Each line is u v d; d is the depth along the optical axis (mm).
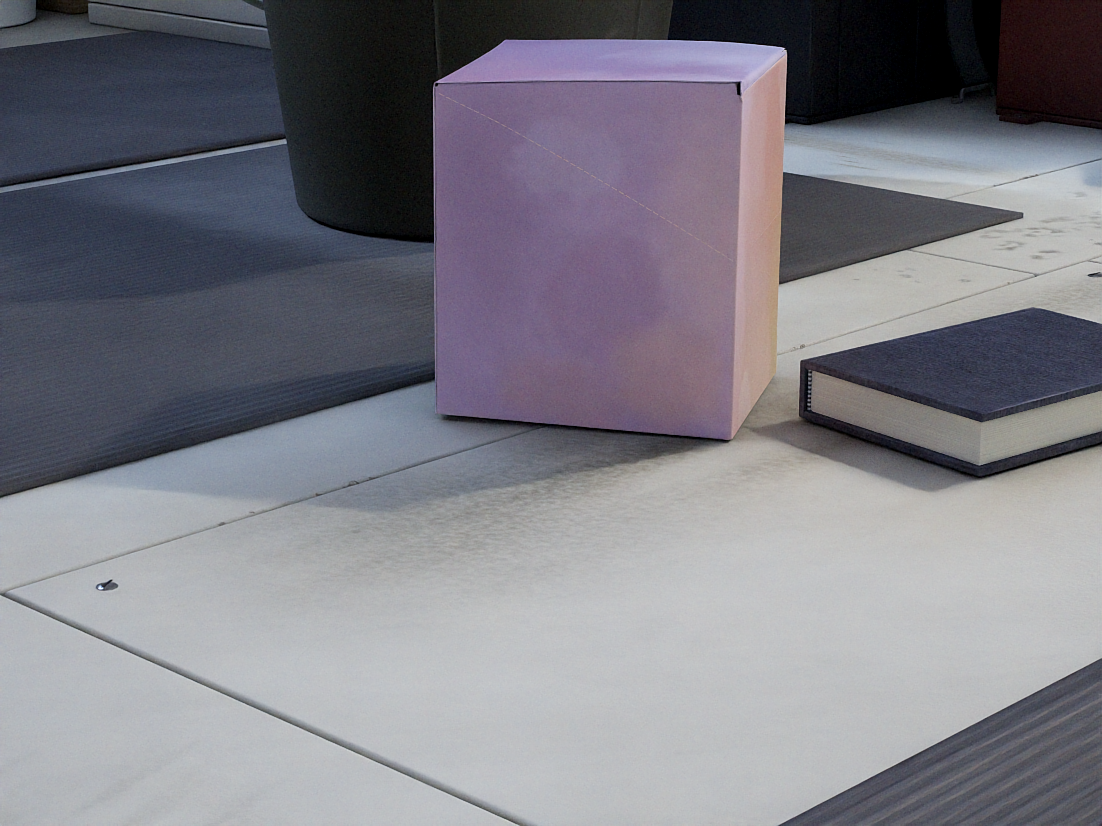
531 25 1372
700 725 768
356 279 1334
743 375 1068
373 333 1221
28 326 1239
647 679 804
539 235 1050
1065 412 1033
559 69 1056
